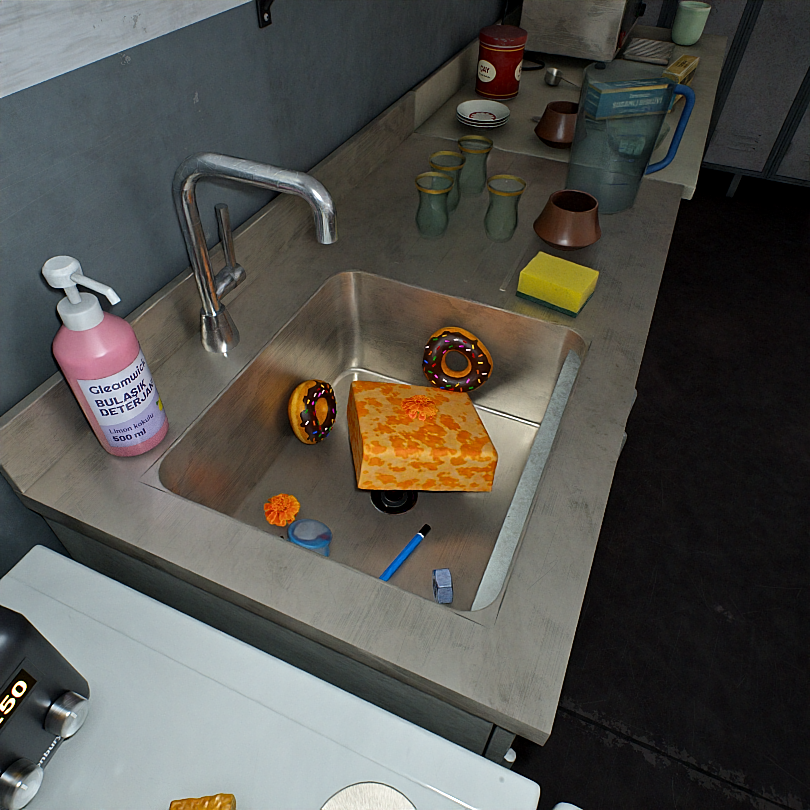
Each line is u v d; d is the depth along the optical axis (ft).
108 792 1.483
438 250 3.061
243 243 2.676
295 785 1.501
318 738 1.576
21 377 1.904
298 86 2.802
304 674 1.690
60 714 1.396
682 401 6.431
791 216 9.309
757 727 4.196
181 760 1.534
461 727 1.781
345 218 3.269
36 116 1.694
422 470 2.456
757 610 4.798
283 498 2.657
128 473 2.042
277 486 2.804
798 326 7.380
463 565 2.538
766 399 6.477
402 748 1.563
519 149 3.938
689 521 5.373
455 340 2.800
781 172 9.154
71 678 1.469
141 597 1.838
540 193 3.514
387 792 1.243
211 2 2.161
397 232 3.177
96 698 1.634
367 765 1.534
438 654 1.636
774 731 4.180
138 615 1.798
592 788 3.921
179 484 2.233
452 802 1.483
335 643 1.699
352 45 3.132
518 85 4.552
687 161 3.858
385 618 1.704
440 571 2.374
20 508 2.055
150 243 2.240
